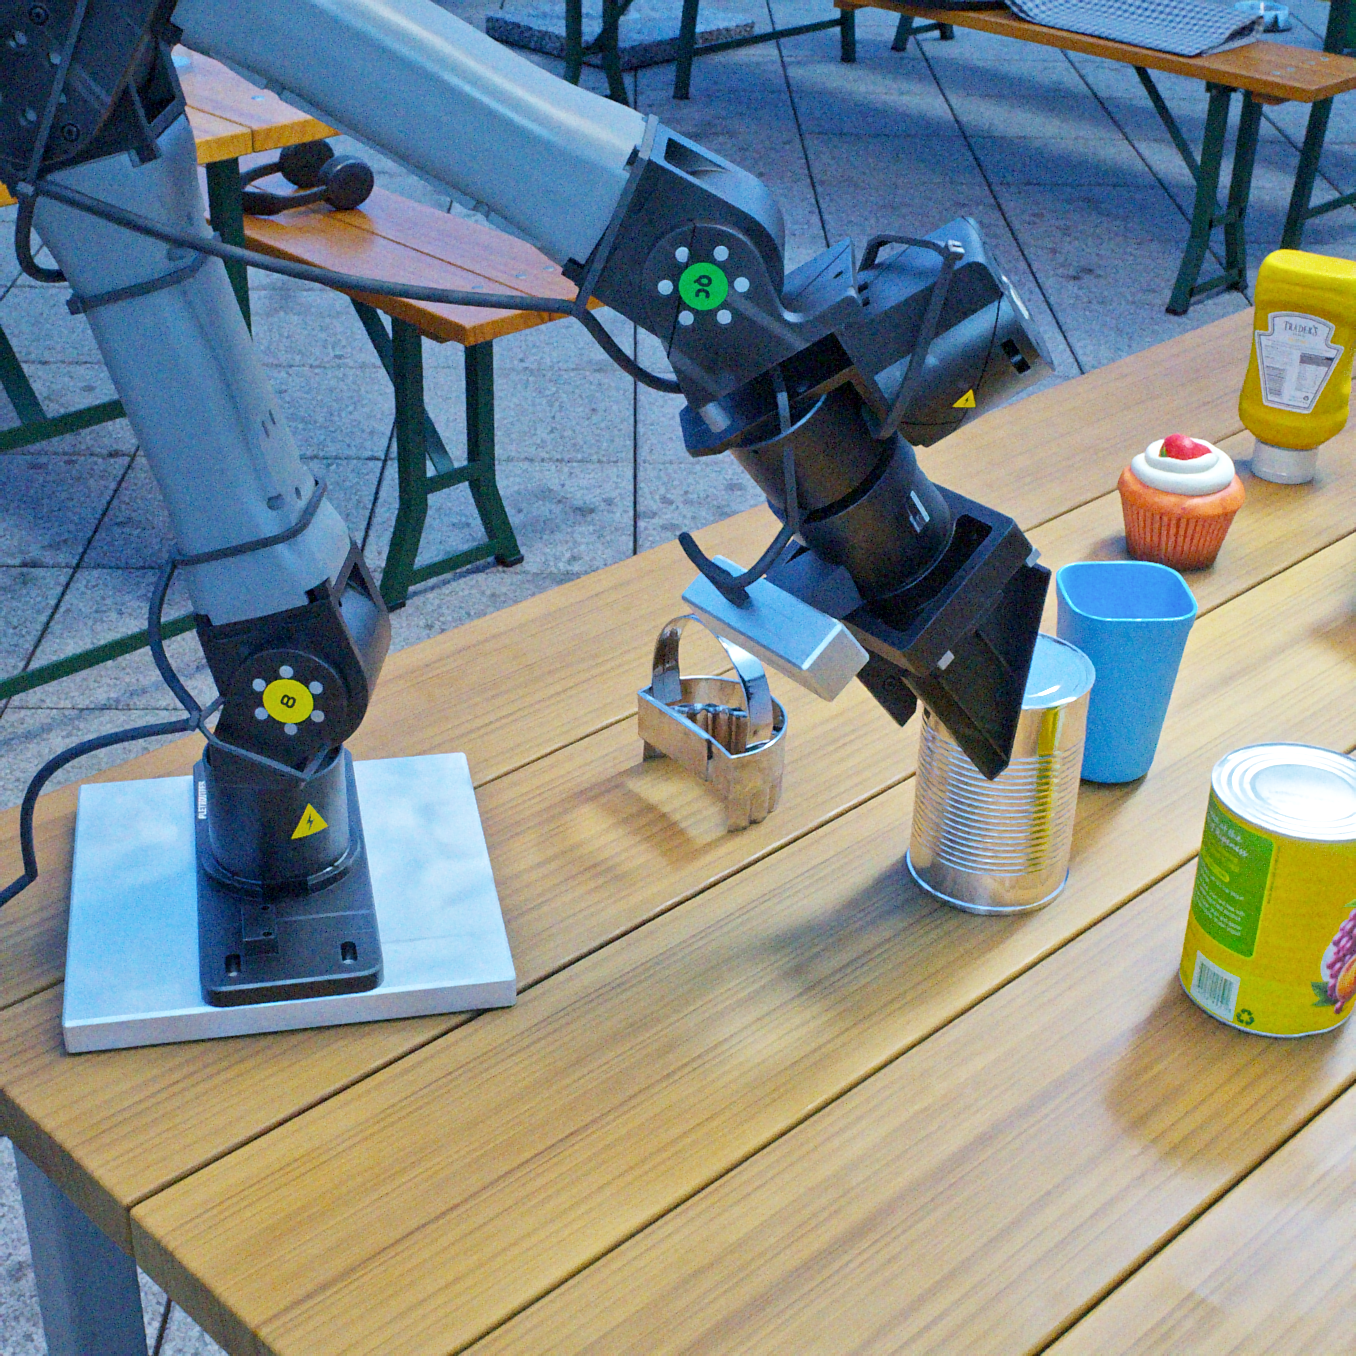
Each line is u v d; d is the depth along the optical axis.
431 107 0.768
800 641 0.844
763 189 0.818
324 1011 0.895
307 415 3.562
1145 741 1.067
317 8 0.754
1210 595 1.271
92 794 1.023
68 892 0.981
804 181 4.822
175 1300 0.798
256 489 0.850
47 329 3.894
